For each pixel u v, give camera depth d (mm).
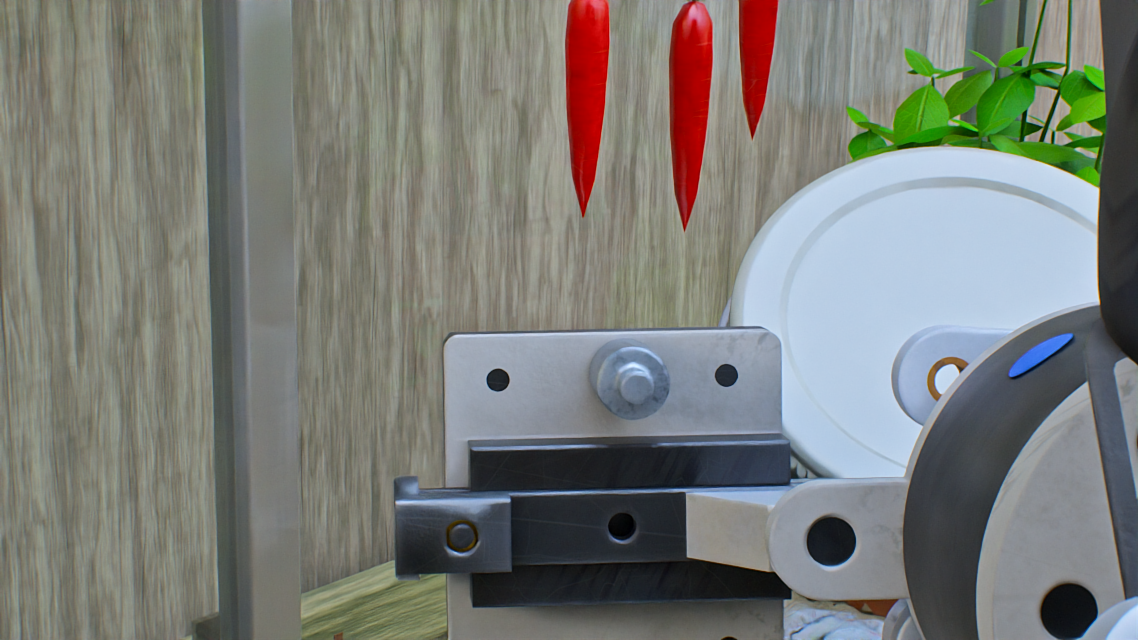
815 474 423
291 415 1153
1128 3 266
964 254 448
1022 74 1188
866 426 428
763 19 944
